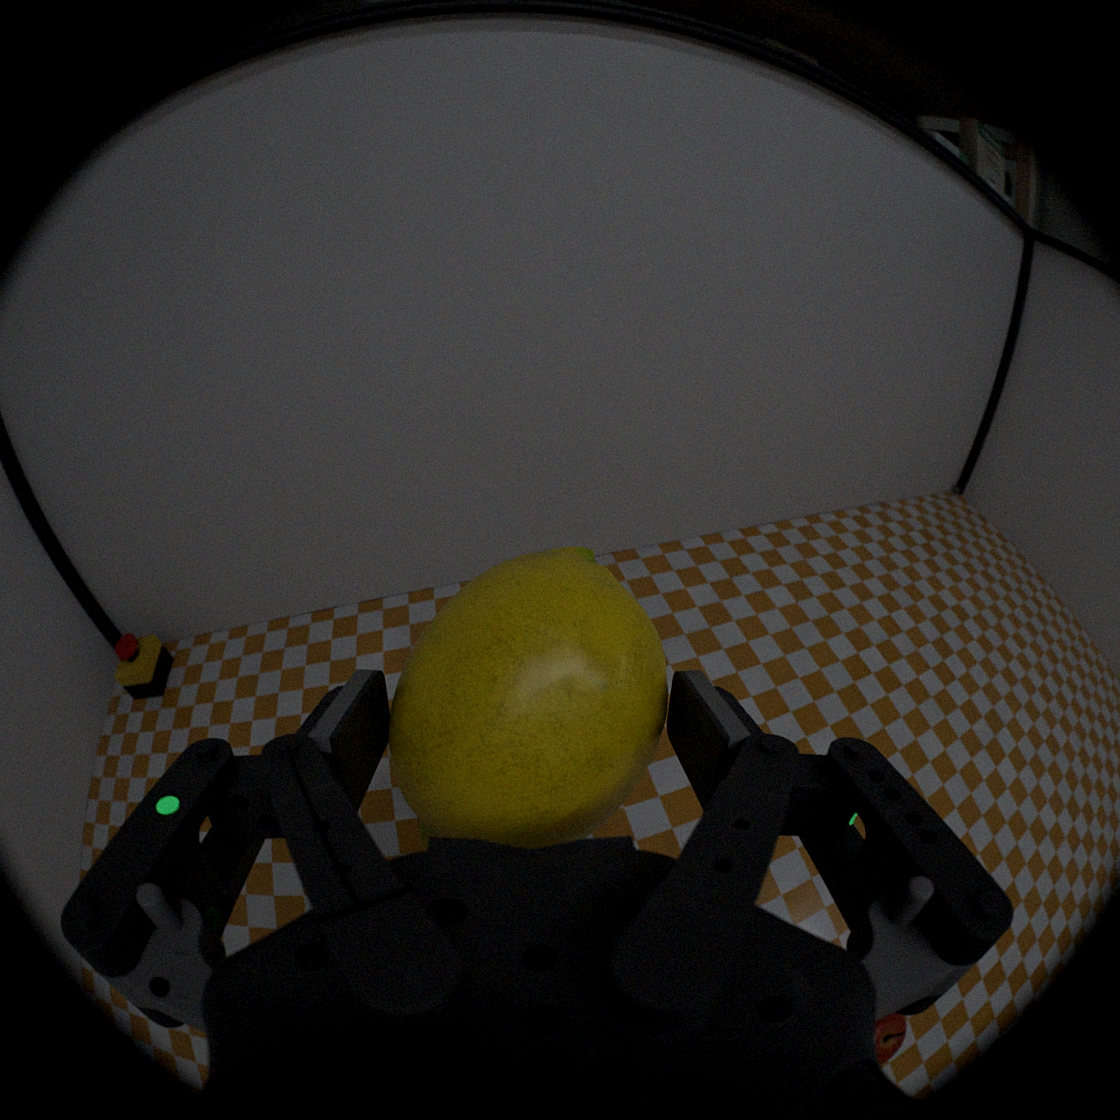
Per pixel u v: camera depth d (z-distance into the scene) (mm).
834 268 413
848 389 547
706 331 449
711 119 274
